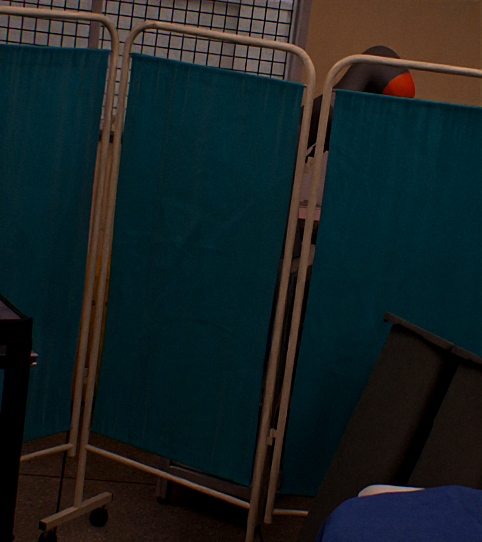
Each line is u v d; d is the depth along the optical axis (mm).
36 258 3738
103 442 4903
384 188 3589
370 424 3288
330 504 3294
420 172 3589
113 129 3861
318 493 3353
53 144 3691
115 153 3856
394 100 3541
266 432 3700
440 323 3698
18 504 4270
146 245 3853
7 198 3608
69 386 3964
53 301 3833
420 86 5543
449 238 3651
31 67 3571
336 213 3589
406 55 5509
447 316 3694
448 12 5494
